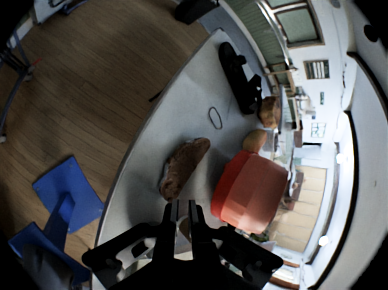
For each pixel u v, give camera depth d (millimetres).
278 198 209
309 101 2733
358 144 1222
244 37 2090
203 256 51
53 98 430
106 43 612
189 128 288
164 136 249
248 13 1526
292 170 1894
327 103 2247
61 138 510
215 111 344
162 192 231
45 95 374
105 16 505
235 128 415
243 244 63
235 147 420
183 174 267
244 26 1901
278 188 221
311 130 3675
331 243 1132
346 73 1036
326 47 1039
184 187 288
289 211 4296
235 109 412
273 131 561
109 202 178
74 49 445
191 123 291
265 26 1641
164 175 241
